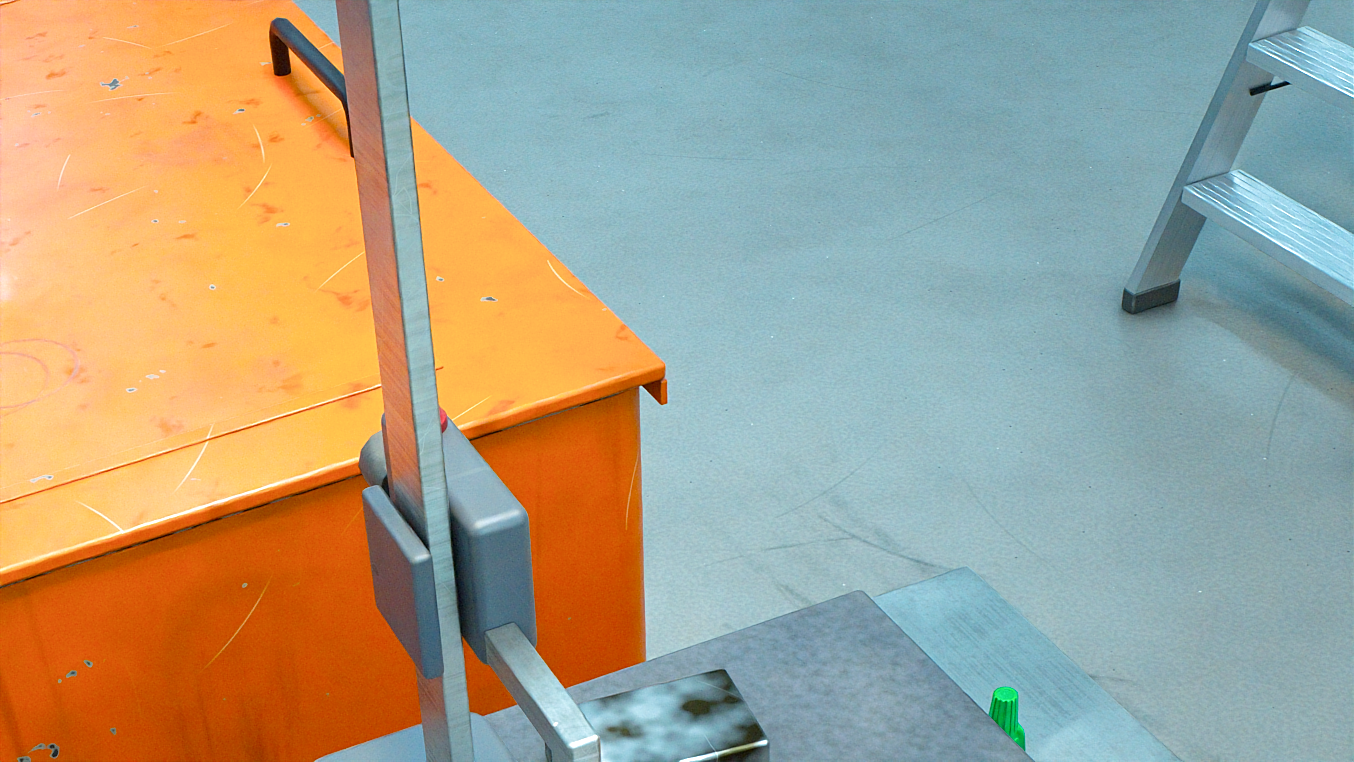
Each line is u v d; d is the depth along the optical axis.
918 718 0.760
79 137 1.313
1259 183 2.516
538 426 1.026
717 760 0.730
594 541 1.082
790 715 0.771
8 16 1.482
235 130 1.289
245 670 1.058
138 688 1.042
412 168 0.523
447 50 3.543
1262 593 2.218
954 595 0.942
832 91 3.231
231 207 1.212
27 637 1.001
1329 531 2.279
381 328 0.571
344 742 1.109
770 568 2.366
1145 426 2.469
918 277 2.789
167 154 1.277
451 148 3.265
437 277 1.118
